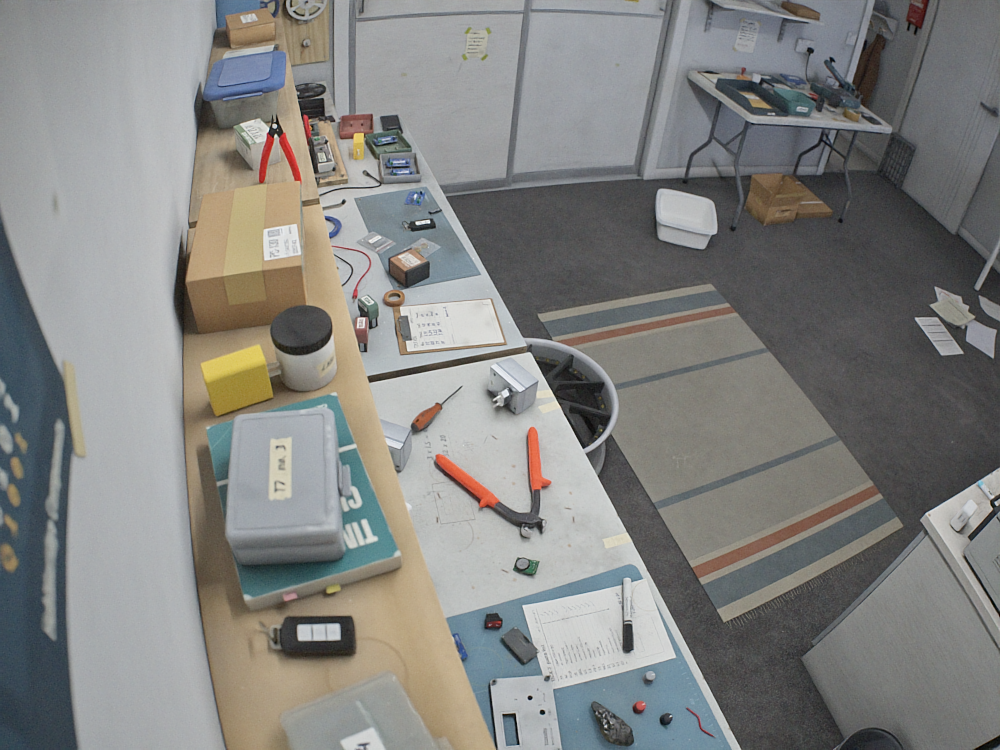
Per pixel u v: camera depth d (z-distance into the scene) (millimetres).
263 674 505
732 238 3514
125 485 408
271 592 537
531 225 3373
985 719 1124
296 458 580
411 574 594
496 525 1127
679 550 2133
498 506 1135
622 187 3763
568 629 999
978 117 3527
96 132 423
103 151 446
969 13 3241
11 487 220
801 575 2082
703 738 878
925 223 4114
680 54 3291
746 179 4070
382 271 1577
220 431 652
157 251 671
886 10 4079
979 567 1193
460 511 1139
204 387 722
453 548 1087
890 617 1471
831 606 2002
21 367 254
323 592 570
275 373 715
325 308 835
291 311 721
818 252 3548
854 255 3594
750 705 1750
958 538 1285
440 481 1178
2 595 185
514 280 3038
